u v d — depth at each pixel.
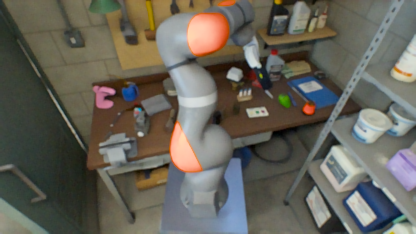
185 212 1.072
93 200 1.862
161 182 1.831
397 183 0.995
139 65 1.562
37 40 1.313
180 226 1.028
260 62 1.142
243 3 0.927
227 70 1.785
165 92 1.579
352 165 1.246
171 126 1.323
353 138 1.173
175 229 1.020
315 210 1.691
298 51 1.861
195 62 0.769
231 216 1.058
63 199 1.301
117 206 1.935
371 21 1.352
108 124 1.389
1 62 1.059
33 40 1.308
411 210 0.912
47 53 1.376
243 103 1.514
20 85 1.178
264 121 1.398
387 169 1.044
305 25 1.537
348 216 1.284
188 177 0.992
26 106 1.181
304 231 1.707
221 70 1.769
